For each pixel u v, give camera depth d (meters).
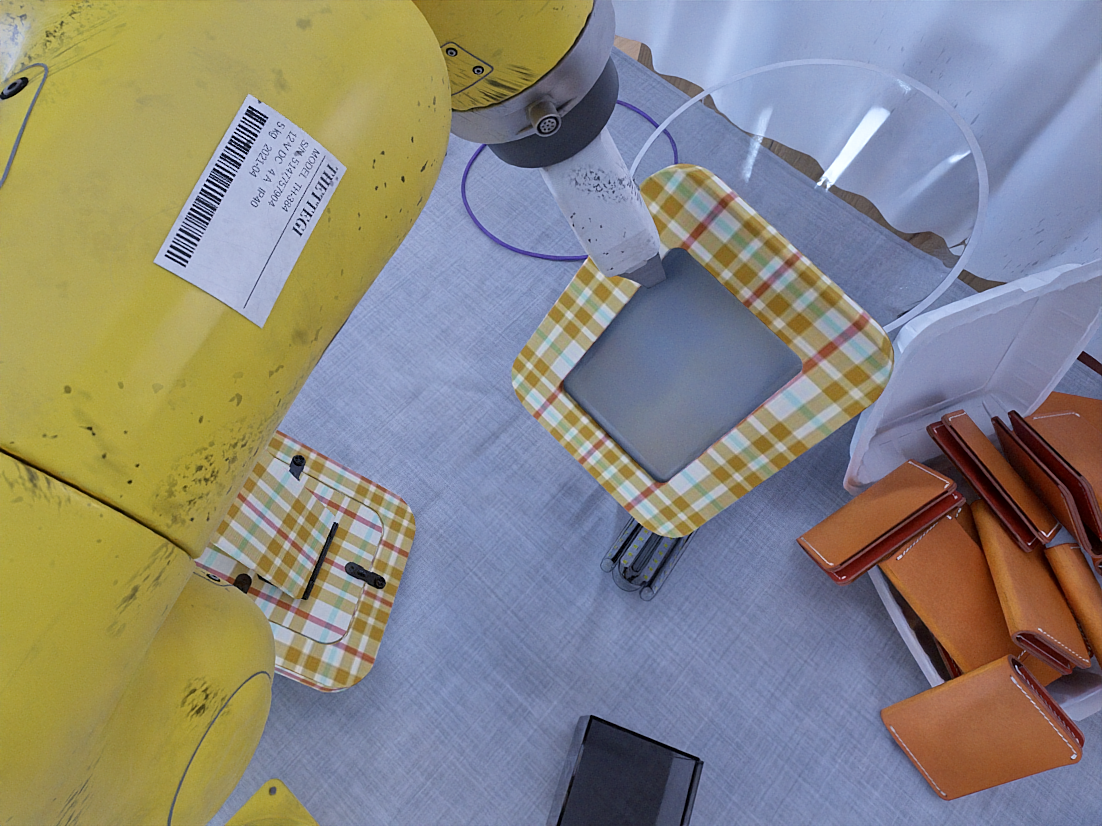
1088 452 0.606
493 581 0.597
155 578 0.126
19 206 0.116
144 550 0.121
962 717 0.516
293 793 0.527
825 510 0.637
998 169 0.678
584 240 0.299
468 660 0.571
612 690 0.567
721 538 0.622
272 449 0.560
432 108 0.167
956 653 0.525
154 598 0.127
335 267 0.152
